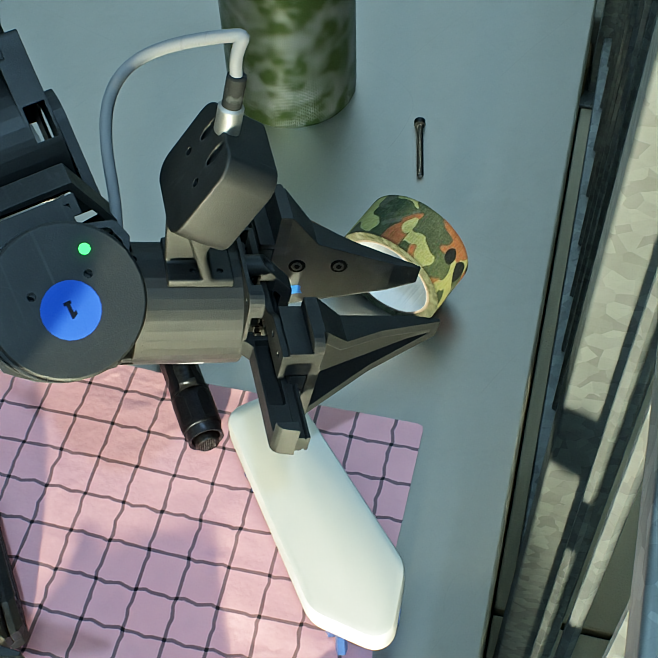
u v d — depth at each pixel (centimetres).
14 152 51.0
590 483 74.9
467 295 81.6
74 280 46.4
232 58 46.8
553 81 93.2
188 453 74.9
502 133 90.1
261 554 70.9
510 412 76.2
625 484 55.8
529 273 82.5
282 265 59.8
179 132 90.9
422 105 92.0
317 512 67.4
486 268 82.9
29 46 96.8
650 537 35.6
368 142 89.9
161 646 67.9
